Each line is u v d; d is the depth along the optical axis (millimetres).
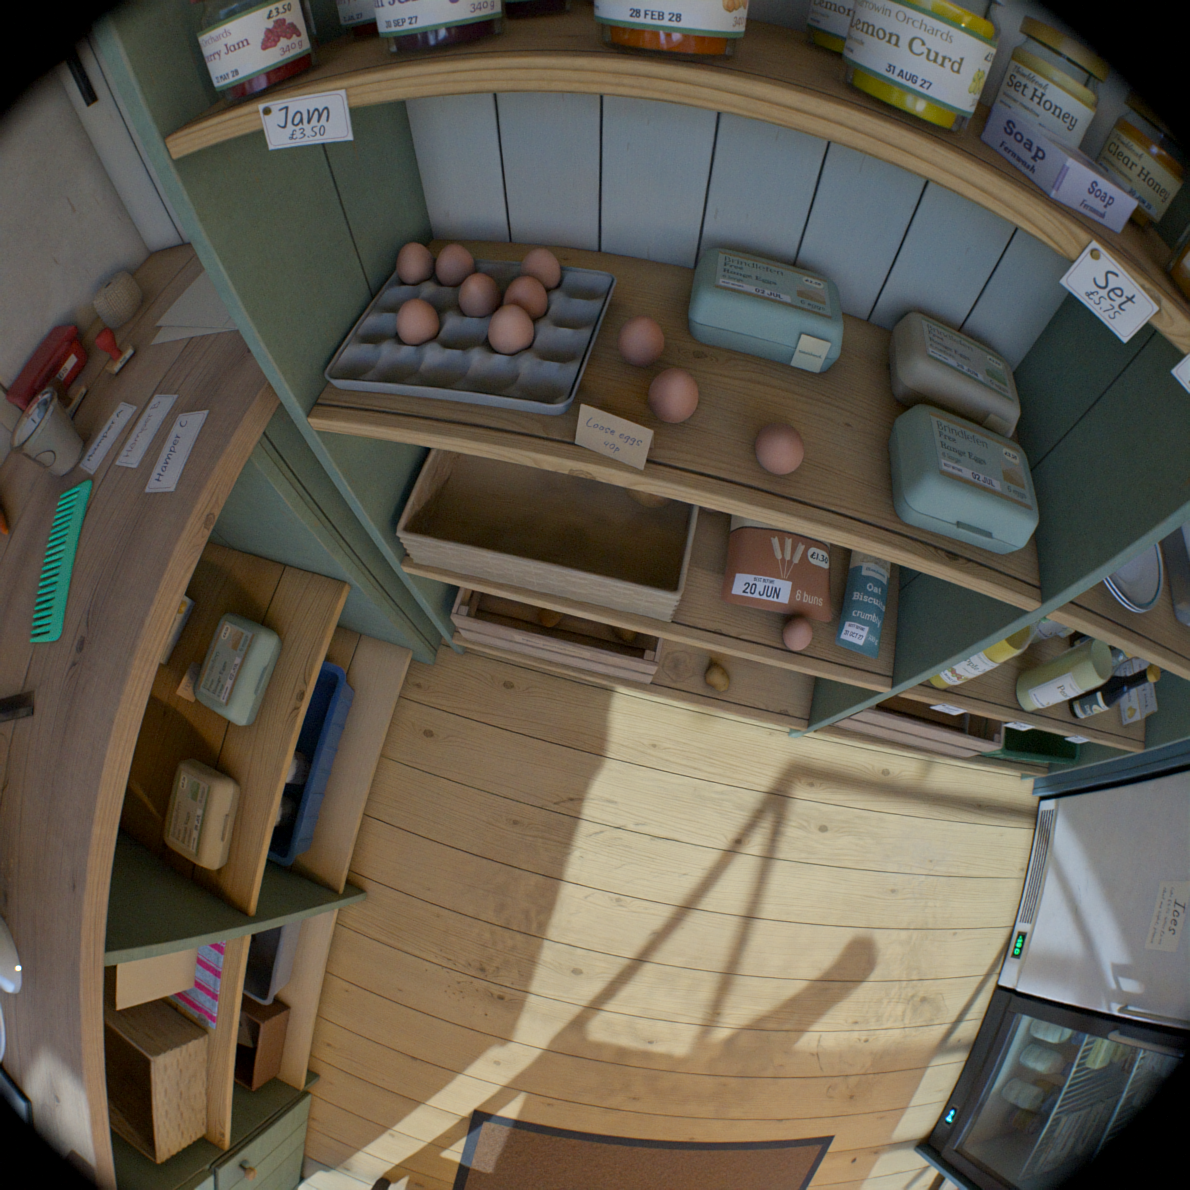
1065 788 987
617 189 489
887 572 772
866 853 1122
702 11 123
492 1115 896
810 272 477
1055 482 416
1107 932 620
